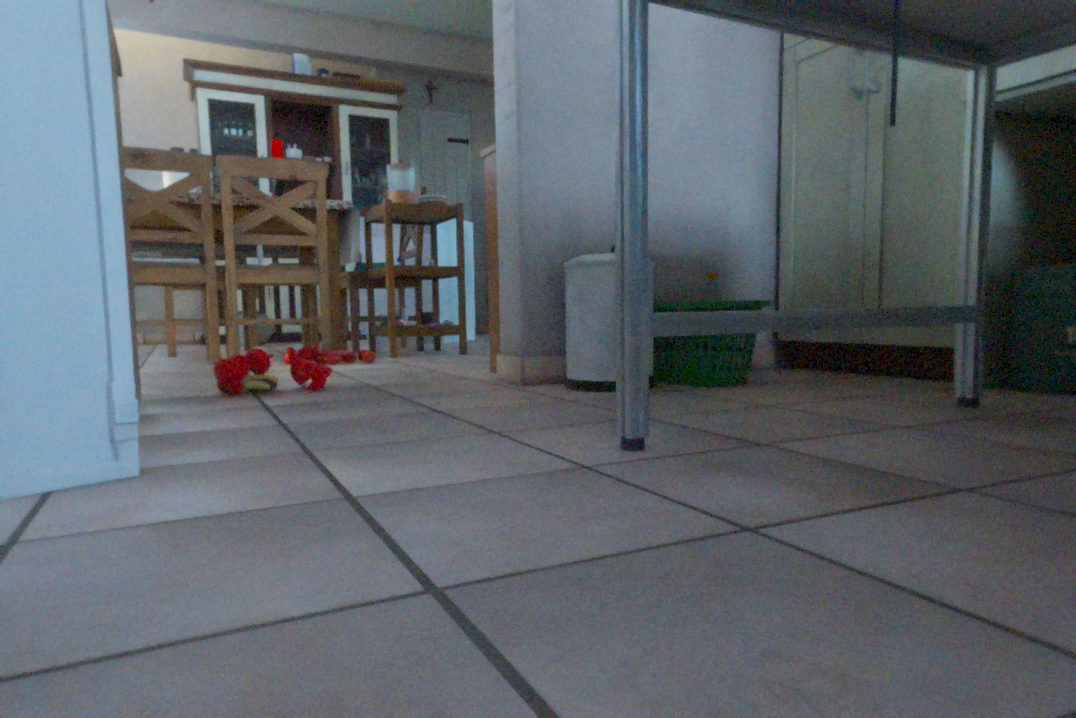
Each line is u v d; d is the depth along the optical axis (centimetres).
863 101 221.5
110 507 87.7
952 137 198.2
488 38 632.3
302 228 339.7
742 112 246.1
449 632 51.8
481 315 673.0
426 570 64.1
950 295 200.5
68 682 46.5
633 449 115.4
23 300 95.0
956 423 137.4
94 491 95.8
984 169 153.8
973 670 45.9
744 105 246.3
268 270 335.7
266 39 557.1
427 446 122.1
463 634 51.4
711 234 243.9
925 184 205.6
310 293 378.1
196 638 52.4
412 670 46.5
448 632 51.8
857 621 52.8
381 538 73.9
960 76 195.7
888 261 217.0
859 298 225.7
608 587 59.5
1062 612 54.4
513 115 212.9
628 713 41.2
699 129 238.8
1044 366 179.0
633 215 112.2
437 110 642.1
